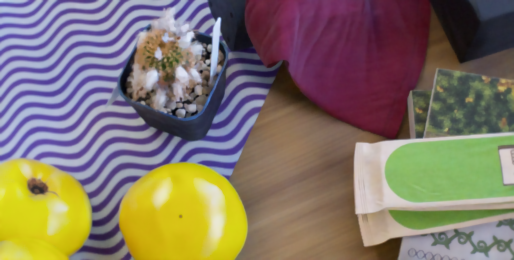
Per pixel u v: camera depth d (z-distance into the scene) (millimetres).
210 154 589
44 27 635
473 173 508
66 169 585
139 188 516
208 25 632
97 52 624
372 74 607
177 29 501
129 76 527
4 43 630
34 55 624
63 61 622
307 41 557
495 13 539
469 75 562
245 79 613
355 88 602
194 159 587
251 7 540
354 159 535
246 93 608
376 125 591
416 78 605
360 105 596
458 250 514
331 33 574
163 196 505
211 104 554
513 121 540
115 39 629
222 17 587
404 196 510
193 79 542
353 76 604
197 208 503
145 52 497
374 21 621
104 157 589
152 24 518
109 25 634
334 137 592
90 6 641
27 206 497
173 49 494
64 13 639
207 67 555
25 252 436
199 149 590
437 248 517
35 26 635
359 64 607
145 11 638
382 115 594
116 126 599
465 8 559
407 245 522
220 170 584
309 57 572
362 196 519
